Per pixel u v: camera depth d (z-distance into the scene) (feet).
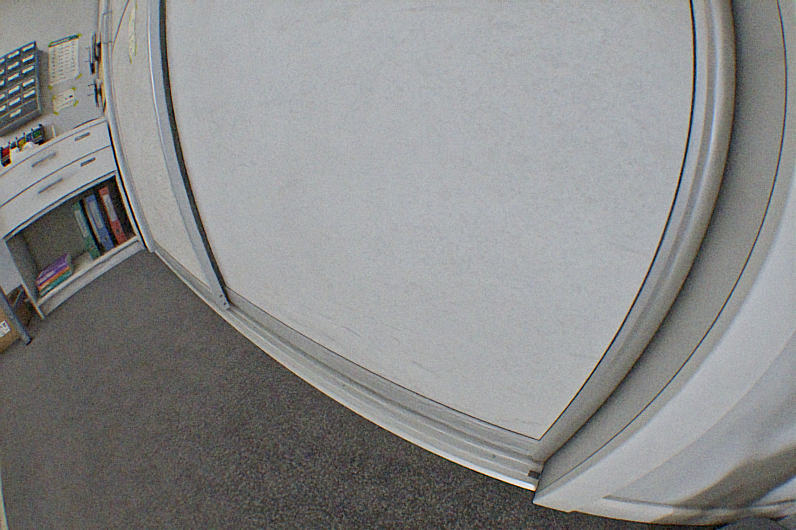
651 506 0.569
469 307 0.900
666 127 0.353
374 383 1.507
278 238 1.324
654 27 0.249
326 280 1.268
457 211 0.754
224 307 2.223
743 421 0.266
